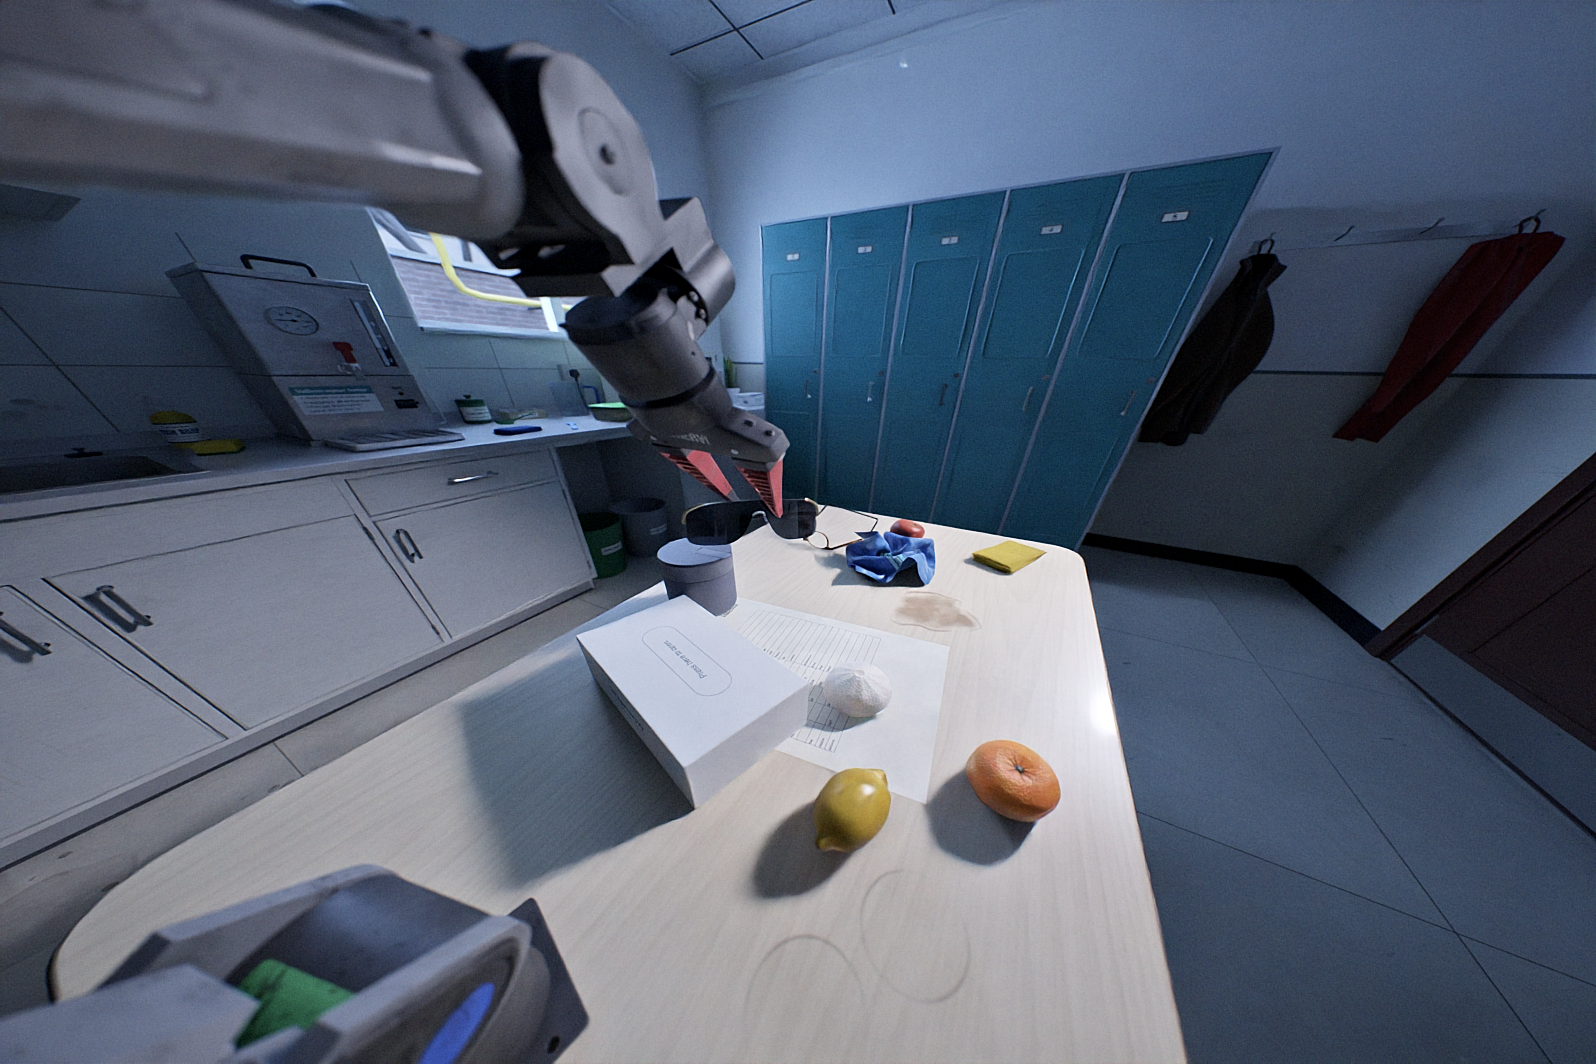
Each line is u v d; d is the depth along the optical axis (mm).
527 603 1412
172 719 821
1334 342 1492
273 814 292
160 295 961
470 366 1519
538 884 256
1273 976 640
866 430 1931
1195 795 914
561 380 1818
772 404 2091
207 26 70
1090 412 1502
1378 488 1592
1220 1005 610
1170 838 828
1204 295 1230
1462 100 1167
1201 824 855
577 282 167
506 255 173
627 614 533
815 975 220
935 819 297
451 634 1228
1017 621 535
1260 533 1866
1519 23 1082
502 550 1285
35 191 686
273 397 1004
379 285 1259
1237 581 1872
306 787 310
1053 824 296
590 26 1533
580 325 191
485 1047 165
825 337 1802
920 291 1554
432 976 127
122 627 741
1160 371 1359
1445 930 698
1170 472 1904
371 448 1002
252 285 887
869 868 267
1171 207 1174
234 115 74
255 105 76
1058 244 1318
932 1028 203
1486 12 1094
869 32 1634
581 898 249
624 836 283
